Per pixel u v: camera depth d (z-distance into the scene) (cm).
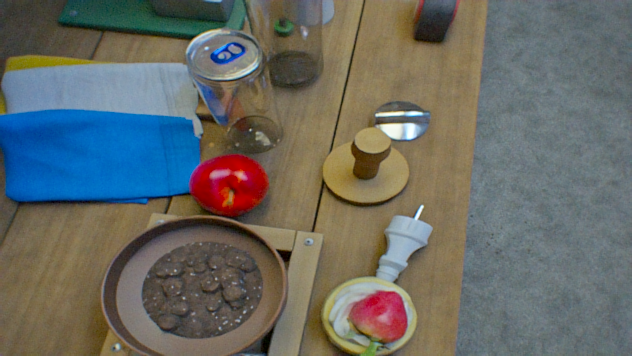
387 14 57.4
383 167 47.9
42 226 47.3
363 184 47.2
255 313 36.2
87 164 47.4
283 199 48.1
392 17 57.2
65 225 47.3
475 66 54.2
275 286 36.7
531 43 164.4
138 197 47.5
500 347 125.4
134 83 49.4
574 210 140.2
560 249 135.6
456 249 45.9
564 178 144.3
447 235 46.4
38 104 48.3
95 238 46.7
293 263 42.5
